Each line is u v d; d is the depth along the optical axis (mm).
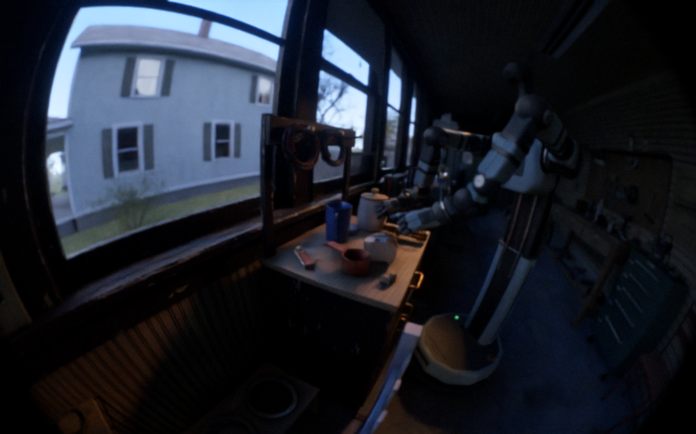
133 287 347
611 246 936
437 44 1855
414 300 1752
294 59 744
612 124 1182
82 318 210
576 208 1890
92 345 234
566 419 436
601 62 696
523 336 1232
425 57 2300
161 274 419
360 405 801
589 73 1009
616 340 586
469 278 2083
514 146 377
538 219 713
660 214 521
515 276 814
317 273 662
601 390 457
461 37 1549
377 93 1588
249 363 851
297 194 963
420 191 860
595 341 912
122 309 339
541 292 1751
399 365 535
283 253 764
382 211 890
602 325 826
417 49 2098
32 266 115
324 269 687
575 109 2051
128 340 354
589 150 1724
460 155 10662
